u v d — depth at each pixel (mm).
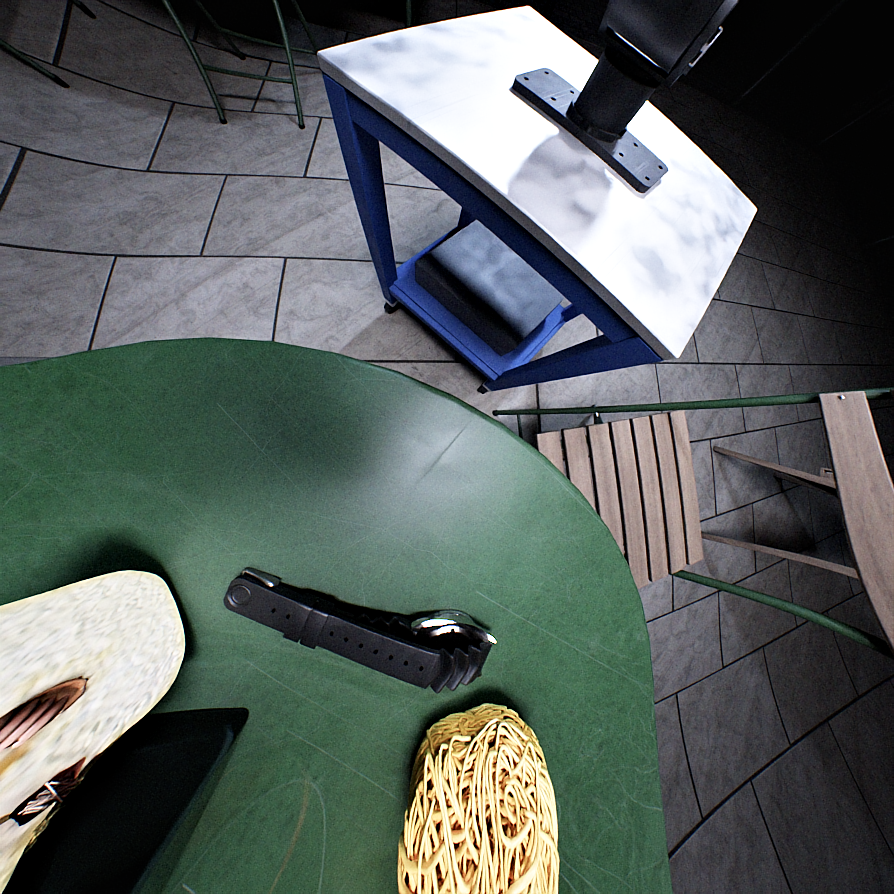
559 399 957
